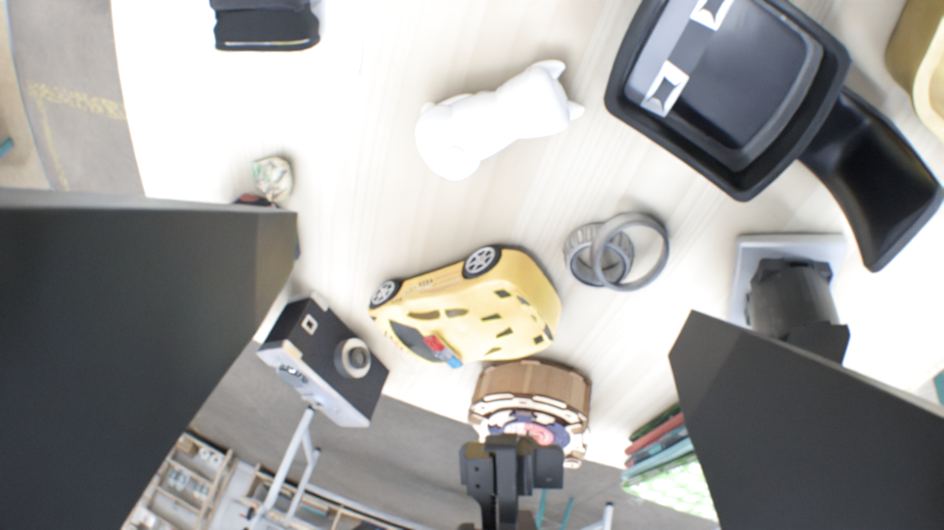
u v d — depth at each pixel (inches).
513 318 12.17
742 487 2.00
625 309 13.04
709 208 9.98
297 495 118.63
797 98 5.44
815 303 8.50
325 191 12.59
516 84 8.21
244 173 12.81
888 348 11.10
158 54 10.13
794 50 5.25
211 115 11.44
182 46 9.85
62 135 59.88
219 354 2.04
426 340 12.62
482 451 9.91
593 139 9.63
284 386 102.81
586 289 12.87
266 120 11.22
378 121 10.59
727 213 9.92
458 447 101.12
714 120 6.69
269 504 88.39
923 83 4.63
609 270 11.89
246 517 82.29
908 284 9.26
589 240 10.93
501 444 9.27
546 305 12.22
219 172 13.02
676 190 9.92
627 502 106.13
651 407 16.32
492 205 11.61
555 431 15.23
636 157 9.64
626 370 15.05
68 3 39.30
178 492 158.74
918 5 4.38
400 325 13.52
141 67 10.53
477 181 11.20
